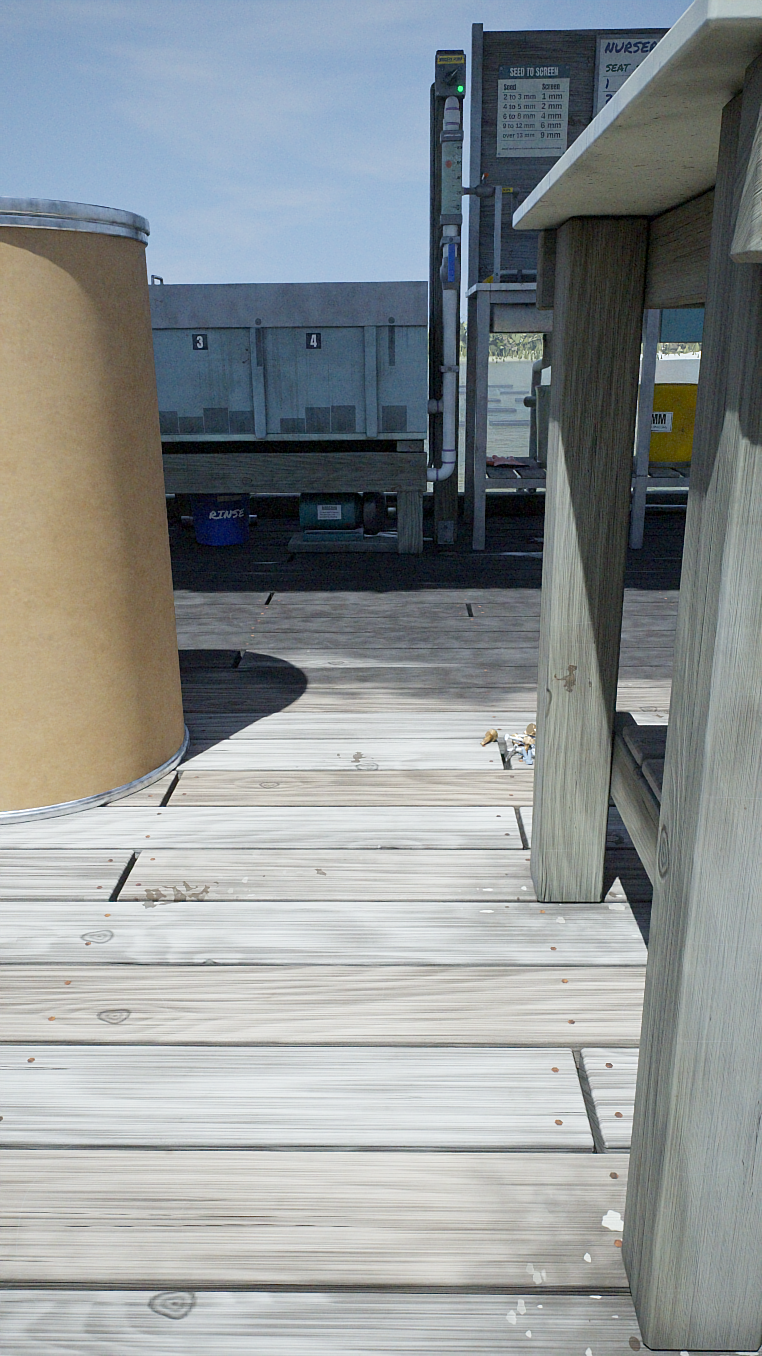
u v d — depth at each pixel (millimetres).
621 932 1255
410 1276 796
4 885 1381
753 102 450
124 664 1603
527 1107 970
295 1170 899
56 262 1375
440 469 3441
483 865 1419
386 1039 1068
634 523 3532
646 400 3395
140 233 1525
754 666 559
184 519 4046
